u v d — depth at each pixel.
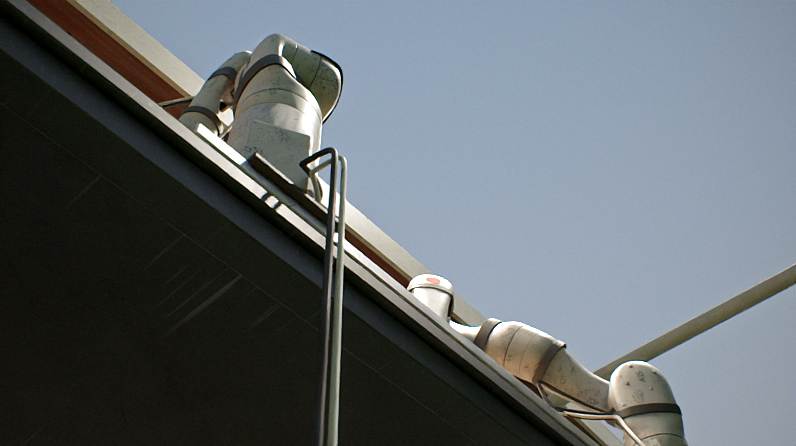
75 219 0.604
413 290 1.448
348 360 0.711
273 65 0.827
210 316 0.671
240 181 0.593
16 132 0.557
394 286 0.721
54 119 0.513
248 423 0.758
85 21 2.874
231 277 0.646
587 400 1.322
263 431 0.766
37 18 0.514
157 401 0.734
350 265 0.652
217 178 0.587
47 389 0.718
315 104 0.825
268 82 0.812
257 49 0.892
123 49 2.945
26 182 0.582
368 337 0.646
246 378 0.720
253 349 0.697
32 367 0.700
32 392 0.719
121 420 0.748
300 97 0.805
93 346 0.687
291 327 0.683
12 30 0.503
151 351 0.694
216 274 0.643
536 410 0.778
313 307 0.624
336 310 0.494
